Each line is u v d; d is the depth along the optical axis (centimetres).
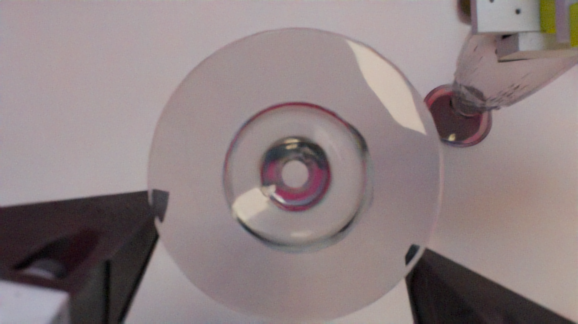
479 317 8.1
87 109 46.1
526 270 40.5
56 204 8.7
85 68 47.8
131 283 9.3
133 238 8.2
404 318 38.9
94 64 48.0
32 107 46.1
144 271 10.0
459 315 8.8
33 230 7.3
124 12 50.5
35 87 47.0
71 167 43.8
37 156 44.2
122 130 45.2
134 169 43.7
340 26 50.0
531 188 43.3
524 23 21.6
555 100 46.8
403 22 50.3
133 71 47.7
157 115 45.9
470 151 44.7
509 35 22.6
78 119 45.7
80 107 46.1
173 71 47.8
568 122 45.9
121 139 44.9
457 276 10.2
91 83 47.2
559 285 40.0
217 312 39.0
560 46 21.9
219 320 38.8
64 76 47.5
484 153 44.6
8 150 44.4
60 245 7.2
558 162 44.3
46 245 6.9
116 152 44.4
